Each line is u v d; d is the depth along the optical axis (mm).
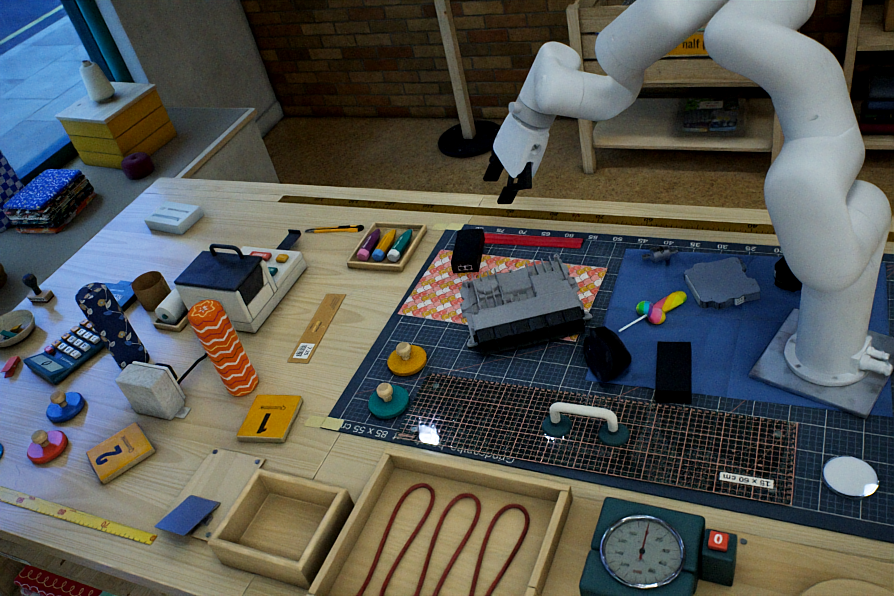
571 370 1357
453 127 4008
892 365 1217
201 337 1382
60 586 1770
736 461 1150
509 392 1341
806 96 971
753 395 1239
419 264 1679
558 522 1082
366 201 1916
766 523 1076
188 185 2163
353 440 1339
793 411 1202
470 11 3702
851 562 993
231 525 1196
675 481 1150
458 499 1179
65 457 1446
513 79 3854
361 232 1817
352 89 4261
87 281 1891
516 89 3884
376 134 4173
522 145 1424
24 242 2983
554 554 1079
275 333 1599
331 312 1613
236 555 1153
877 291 1354
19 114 5460
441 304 1557
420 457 1214
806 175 959
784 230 1019
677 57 3083
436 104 4120
